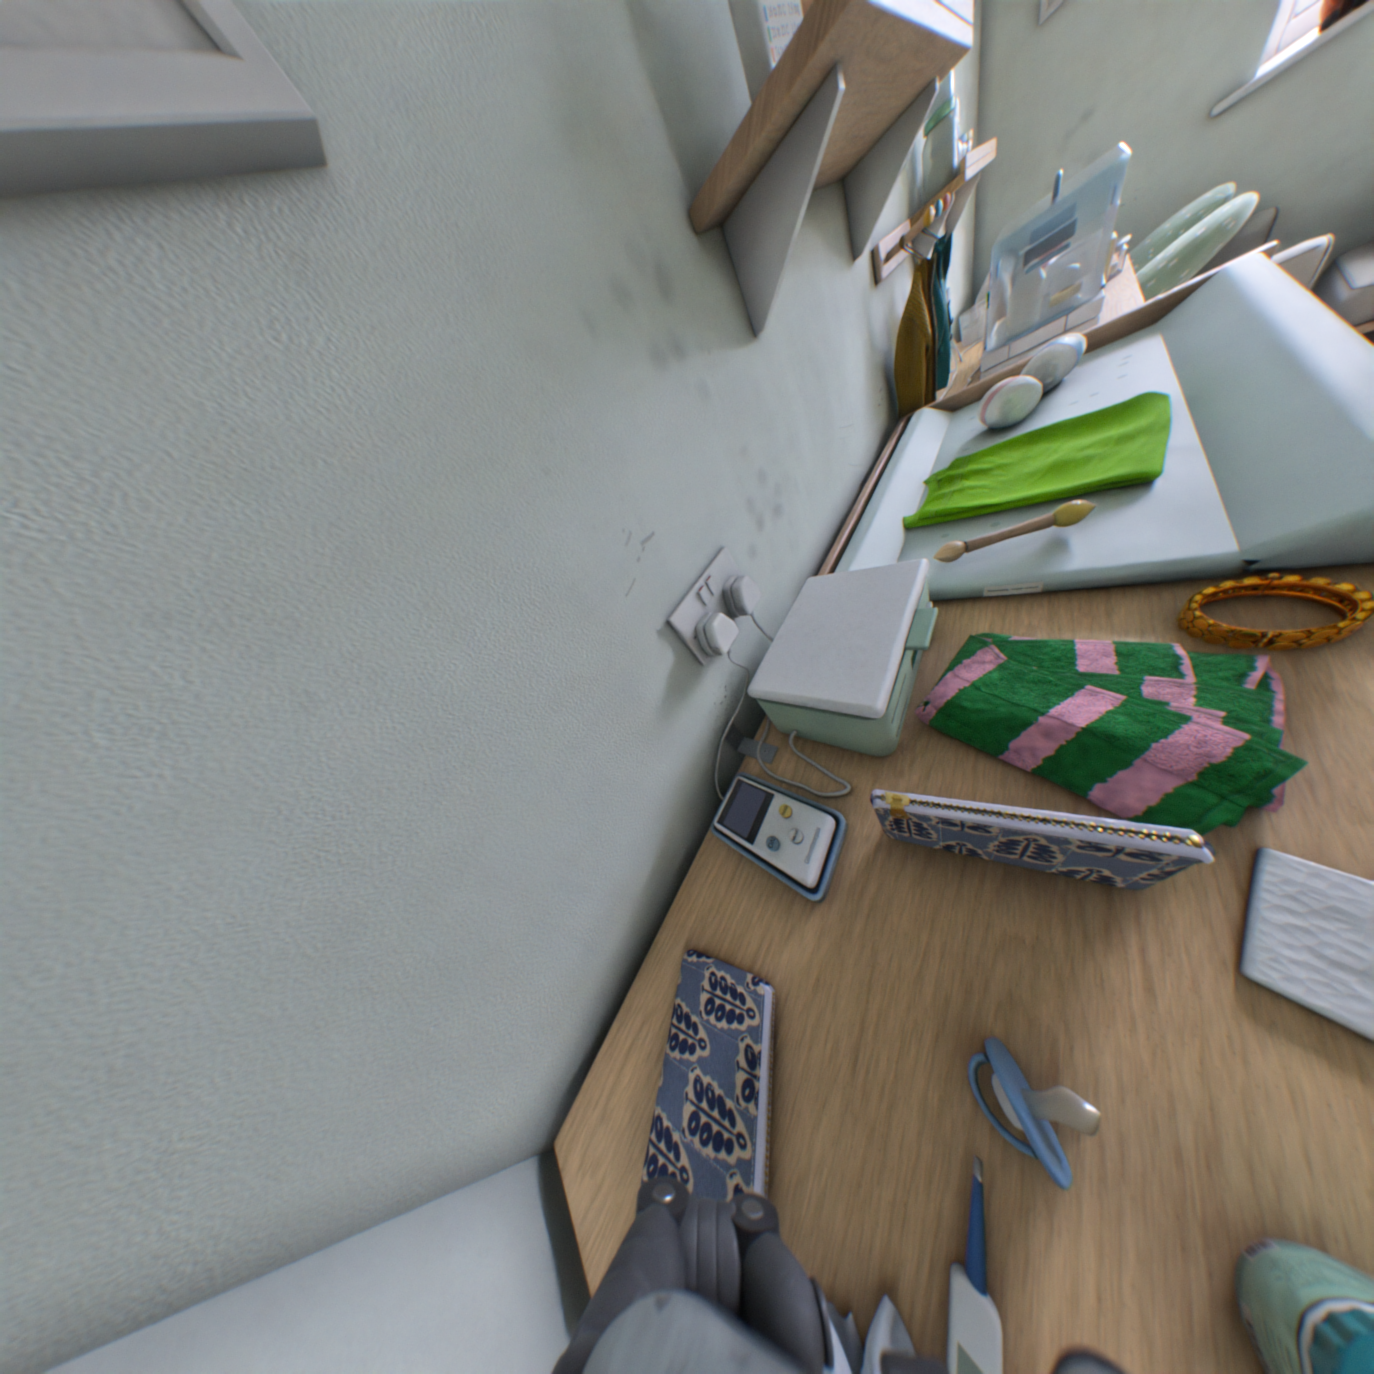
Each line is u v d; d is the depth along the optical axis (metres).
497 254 0.200
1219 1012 0.160
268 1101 0.167
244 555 0.145
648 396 0.290
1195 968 0.170
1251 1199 0.132
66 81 0.101
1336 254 1.092
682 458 0.327
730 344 0.360
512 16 0.192
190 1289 0.155
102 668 0.124
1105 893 0.202
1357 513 0.215
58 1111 0.127
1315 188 1.035
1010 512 0.422
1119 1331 0.130
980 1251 0.151
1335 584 0.221
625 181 0.254
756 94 0.247
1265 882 0.171
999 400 0.526
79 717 0.122
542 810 0.259
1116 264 0.822
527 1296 0.216
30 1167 0.124
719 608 0.381
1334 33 0.877
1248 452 0.292
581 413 0.248
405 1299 0.190
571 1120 0.280
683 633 0.342
